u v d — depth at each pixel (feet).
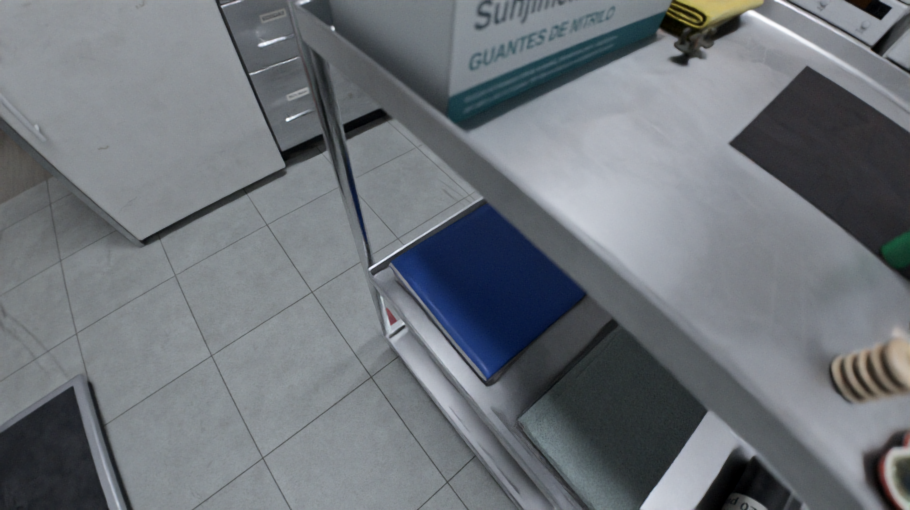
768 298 0.460
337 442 2.736
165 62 2.514
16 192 3.855
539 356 1.634
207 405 2.804
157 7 2.228
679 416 1.304
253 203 3.929
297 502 2.500
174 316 3.181
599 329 1.721
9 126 2.100
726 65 0.816
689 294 0.456
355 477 2.616
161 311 3.197
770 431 0.324
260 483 2.545
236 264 3.510
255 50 2.956
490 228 1.834
